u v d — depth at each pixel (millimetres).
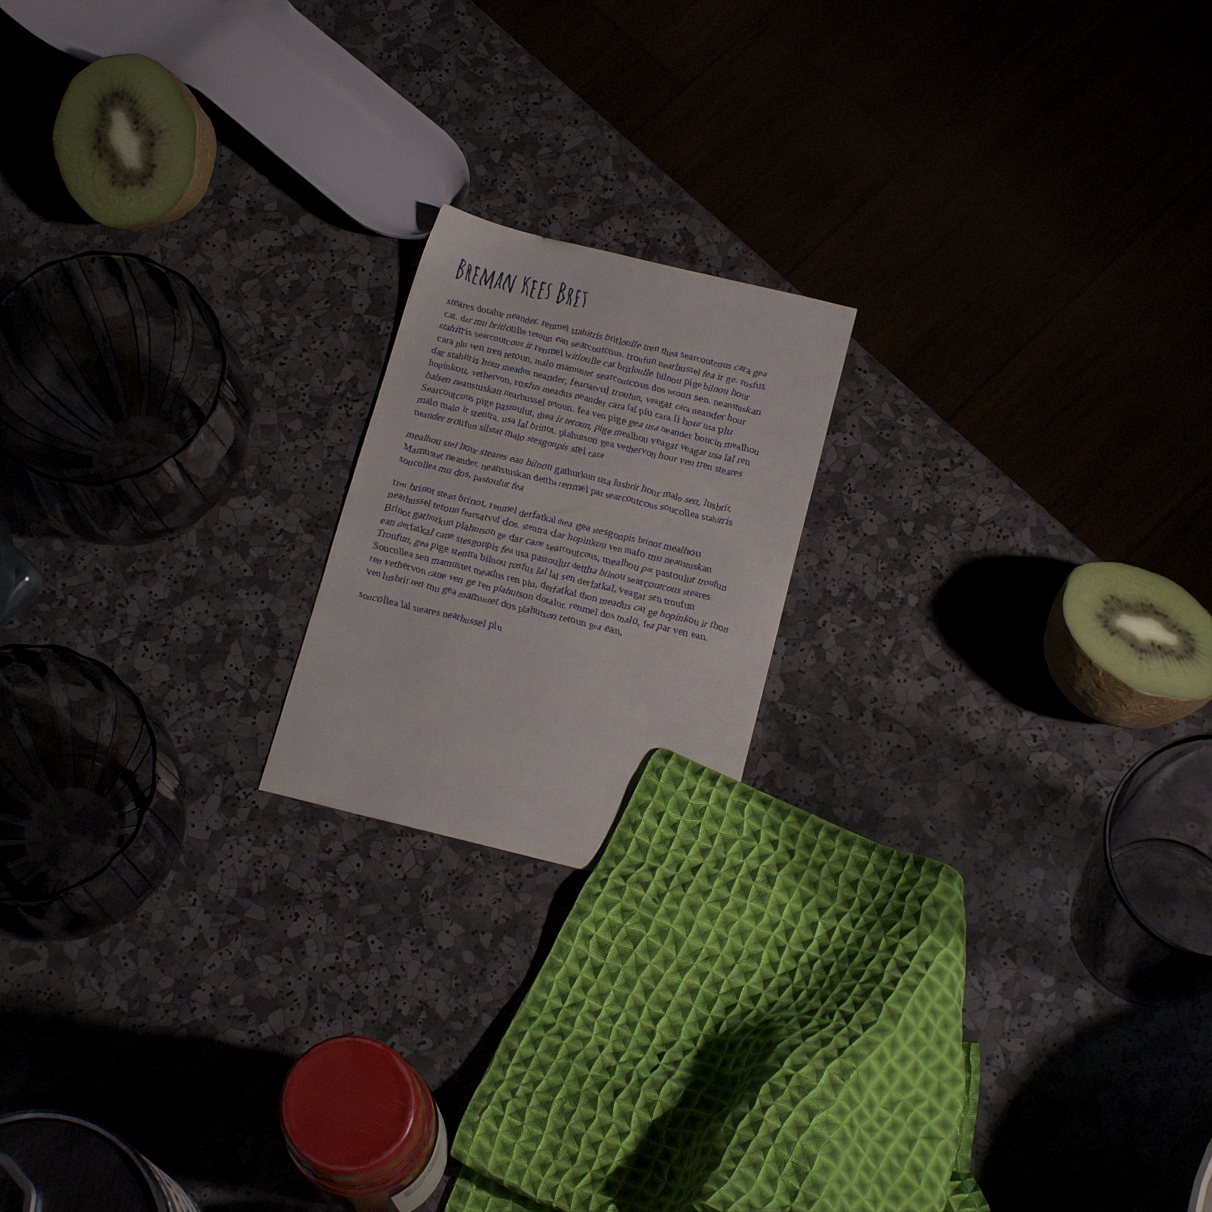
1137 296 1931
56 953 876
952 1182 840
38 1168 750
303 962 874
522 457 929
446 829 886
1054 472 1888
